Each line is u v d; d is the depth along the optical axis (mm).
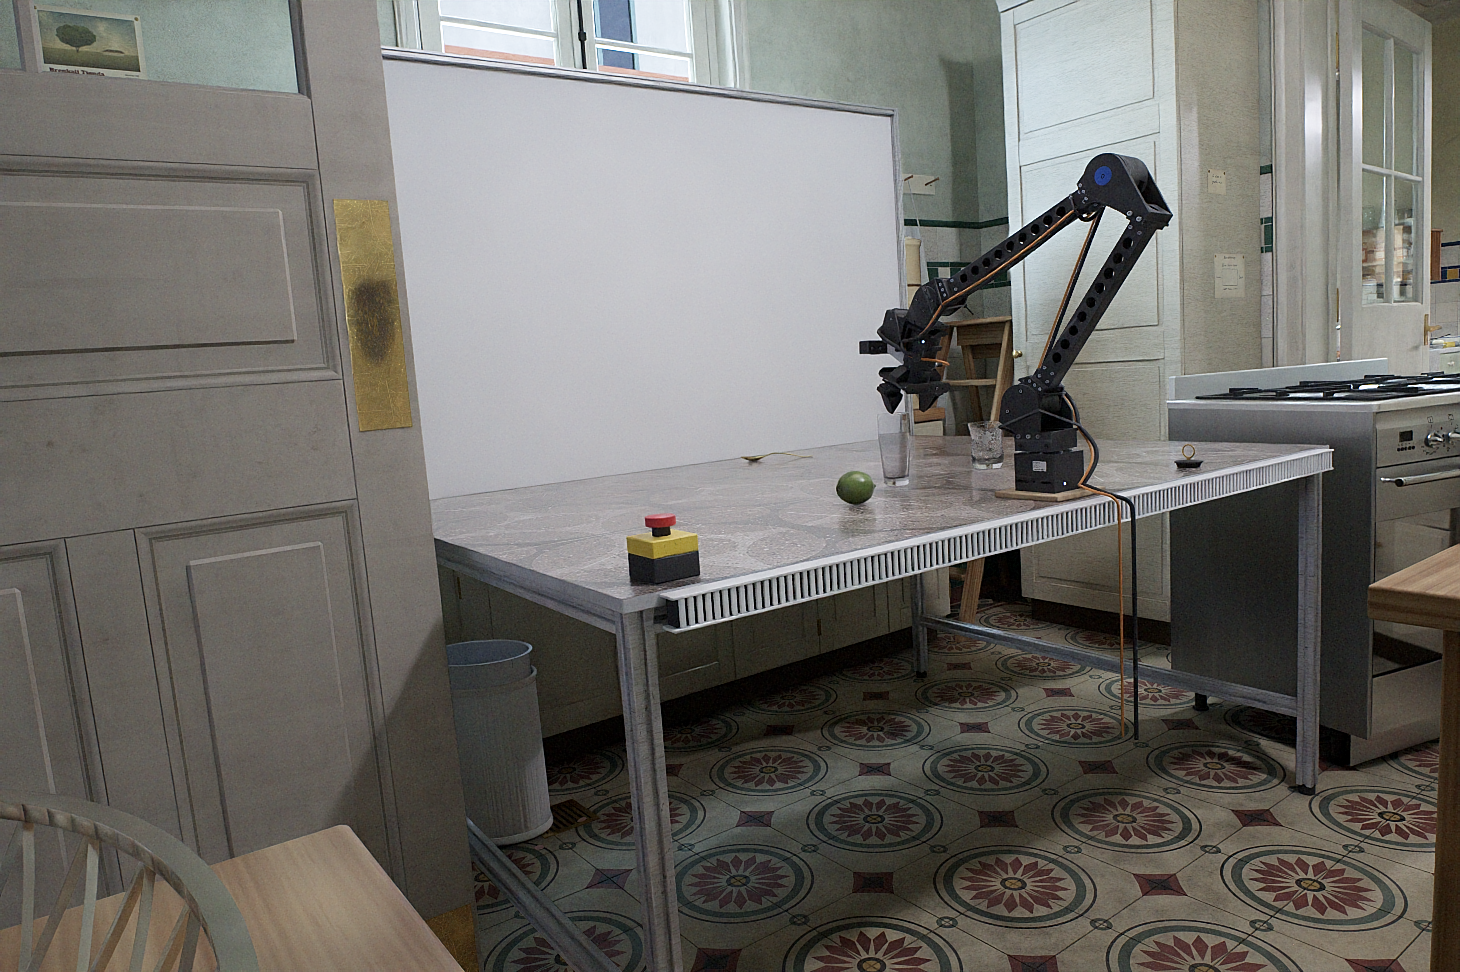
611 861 2158
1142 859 2000
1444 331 7359
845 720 2908
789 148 2835
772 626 3096
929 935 1794
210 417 1320
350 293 1418
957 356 4365
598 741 2823
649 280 2601
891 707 2988
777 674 3211
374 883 345
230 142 1313
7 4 2292
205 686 1341
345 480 1432
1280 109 3288
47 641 1230
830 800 2384
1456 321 7288
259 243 1344
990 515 1530
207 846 1356
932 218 4226
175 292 1287
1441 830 955
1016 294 3625
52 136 1194
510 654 2386
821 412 2969
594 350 2522
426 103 2236
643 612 1167
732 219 2739
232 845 1371
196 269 1300
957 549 1413
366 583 1459
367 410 1443
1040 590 3716
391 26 2830
